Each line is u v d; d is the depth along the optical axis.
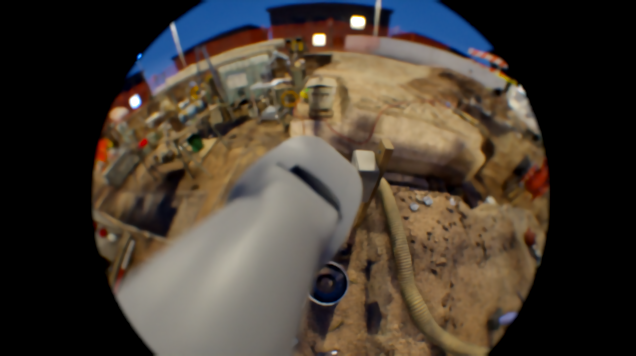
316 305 0.412
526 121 1.339
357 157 0.326
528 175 0.769
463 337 0.221
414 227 0.436
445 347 0.182
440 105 1.293
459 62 2.238
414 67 2.329
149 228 1.398
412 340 0.236
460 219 0.432
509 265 0.315
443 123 0.948
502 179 1.778
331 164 0.125
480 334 0.204
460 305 0.289
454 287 0.329
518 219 0.440
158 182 1.992
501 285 0.280
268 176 0.085
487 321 0.220
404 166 1.261
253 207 0.060
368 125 1.048
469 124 1.077
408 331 0.256
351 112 1.000
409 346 0.231
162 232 1.385
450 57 2.337
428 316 0.241
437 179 1.244
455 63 2.349
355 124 1.063
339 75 1.853
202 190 1.824
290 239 0.056
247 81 2.575
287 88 1.952
